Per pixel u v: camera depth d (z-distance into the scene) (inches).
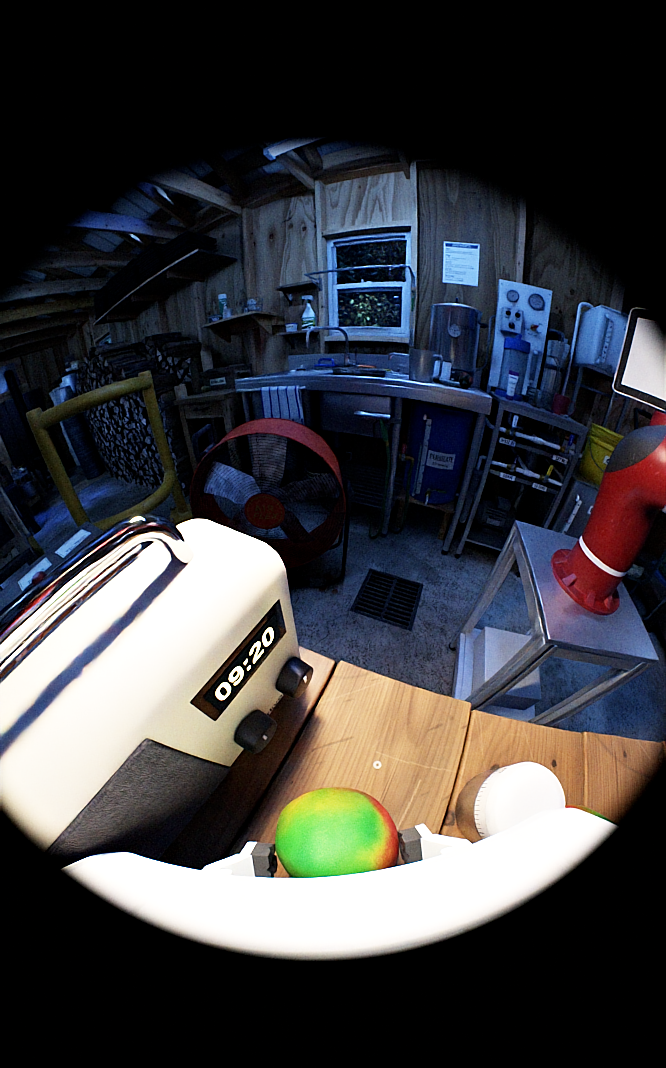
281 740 7.11
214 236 46.51
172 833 3.58
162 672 3.21
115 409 75.41
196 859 3.89
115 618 3.64
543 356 38.71
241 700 5.09
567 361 35.97
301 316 59.09
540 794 3.27
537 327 31.43
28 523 68.97
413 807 5.18
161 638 3.48
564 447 31.44
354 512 70.81
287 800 5.60
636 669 10.64
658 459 6.68
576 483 33.66
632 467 8.65
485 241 27.93
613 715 22.70
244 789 5.80
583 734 5.46
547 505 44.71
